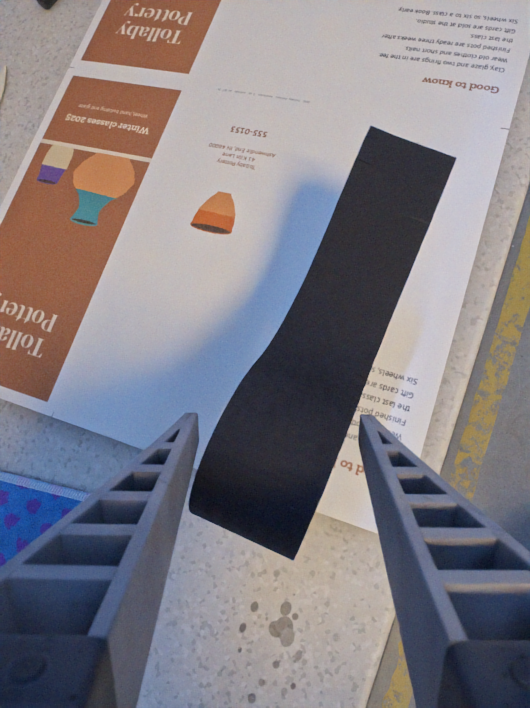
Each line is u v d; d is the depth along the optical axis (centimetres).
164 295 30.6
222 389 28.4
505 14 31.4
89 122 35.2
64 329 31.3
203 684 25.9
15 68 39.7
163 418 28.6
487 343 117.1
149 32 36.4
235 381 28.4
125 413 29.1
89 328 31.0
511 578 9.6
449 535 10.9
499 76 30.4
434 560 11.0
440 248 28.3
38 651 7.9
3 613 9.5
